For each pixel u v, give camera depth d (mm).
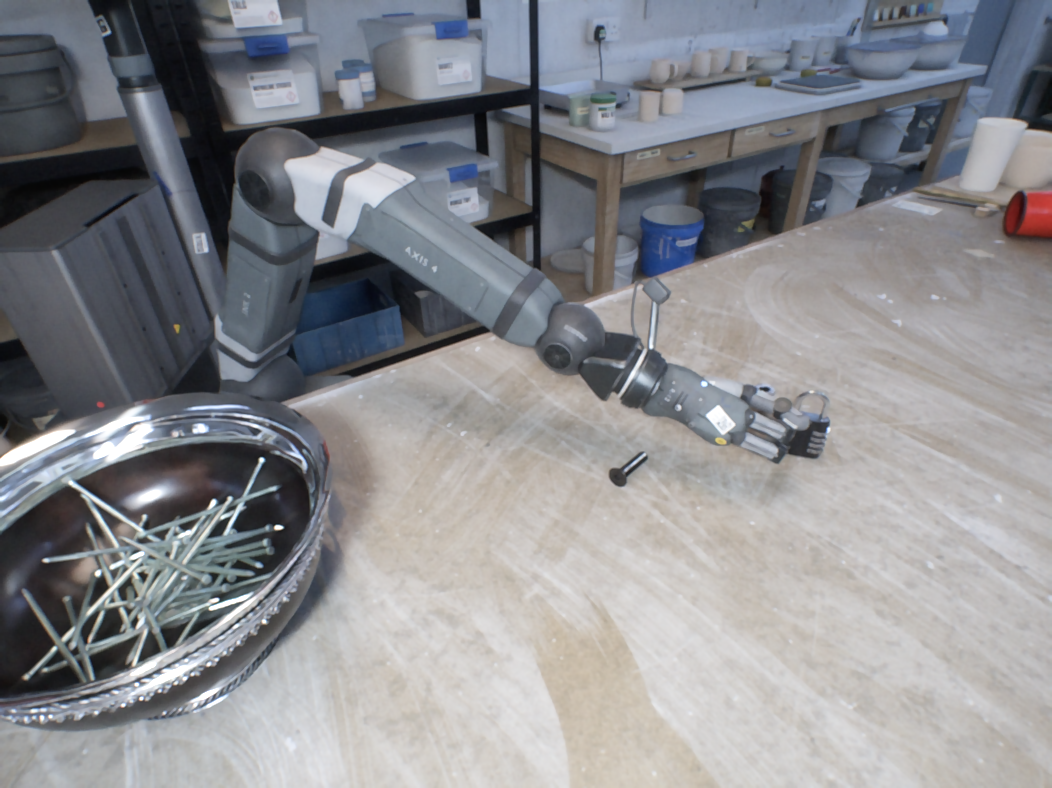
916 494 650
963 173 1392
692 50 2962
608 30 2615
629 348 631
